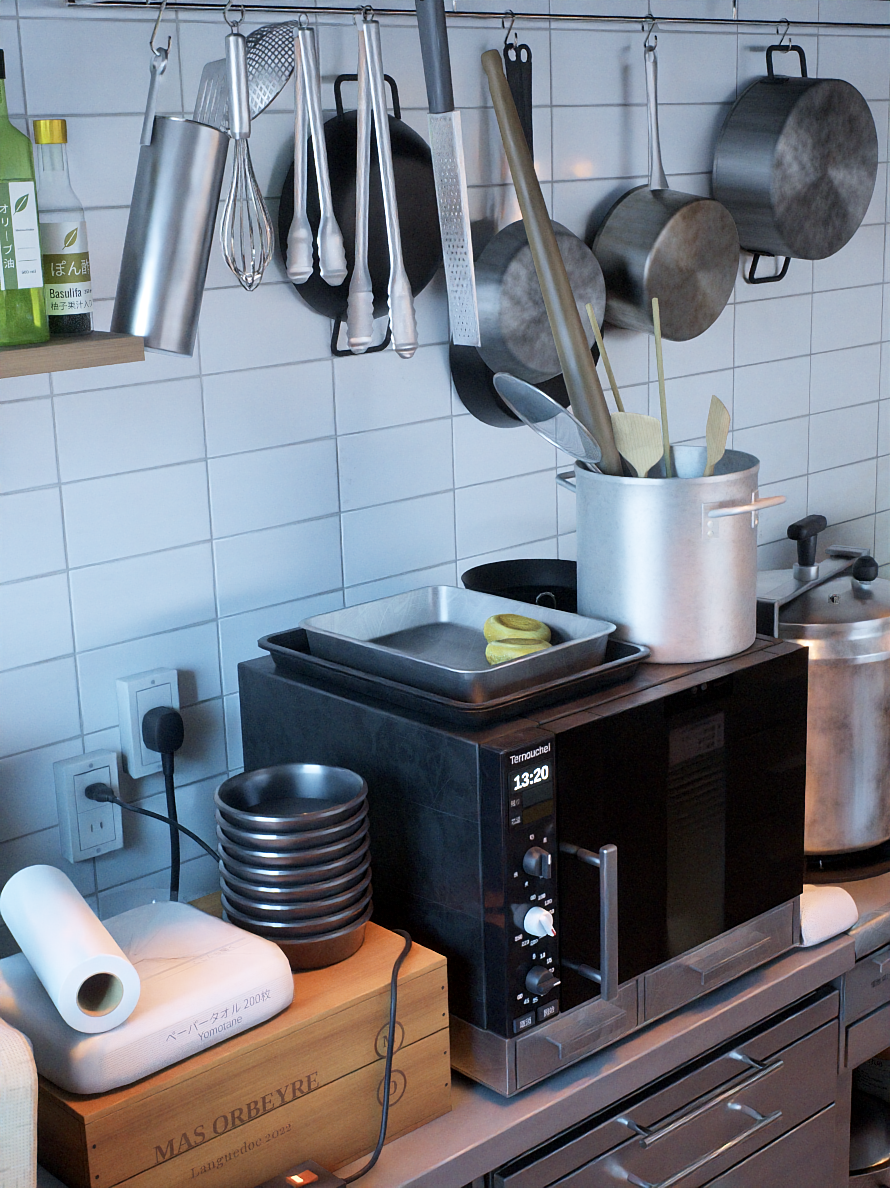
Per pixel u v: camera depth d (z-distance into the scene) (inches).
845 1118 88.86
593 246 96.52
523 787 67.49
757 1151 83.36
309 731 75.64
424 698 69.78
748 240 104.40
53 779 79.96
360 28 58.50
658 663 76.68
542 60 92.66
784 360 111.21
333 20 83.15
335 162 81.09
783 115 99.70
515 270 88.03
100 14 74.91
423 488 92.24
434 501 92.91
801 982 81.75
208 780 85.97
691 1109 76.54
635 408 102.47
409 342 60.48
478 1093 71.73
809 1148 86.27
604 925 69.80
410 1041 68.17
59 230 65.02
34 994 61.87
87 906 63.51
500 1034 69.95
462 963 70.86
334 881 67.08
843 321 114.71
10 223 62.73
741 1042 80.96
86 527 78.85
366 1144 67.51
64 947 59.59
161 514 81.42
